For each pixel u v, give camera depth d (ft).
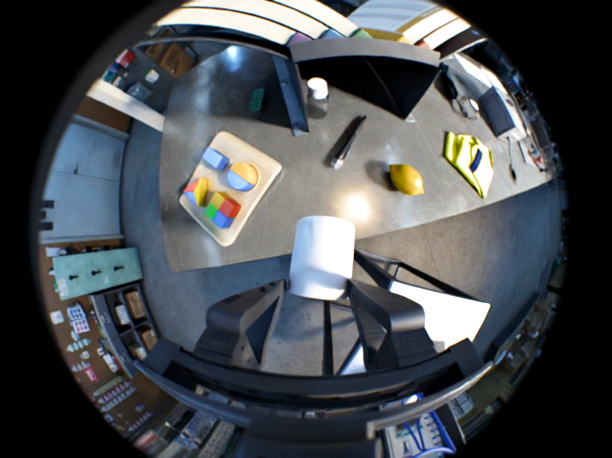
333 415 4.267
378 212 0.927
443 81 0.751
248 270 4.527
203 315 4.837
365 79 0.896
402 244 3.932
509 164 0.657
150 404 2.627
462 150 0.729
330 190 0.964
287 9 0.228
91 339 1.827
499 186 0.724
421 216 0.884
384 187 0.917
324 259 0.406
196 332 4.940
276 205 1.010
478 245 3.462
